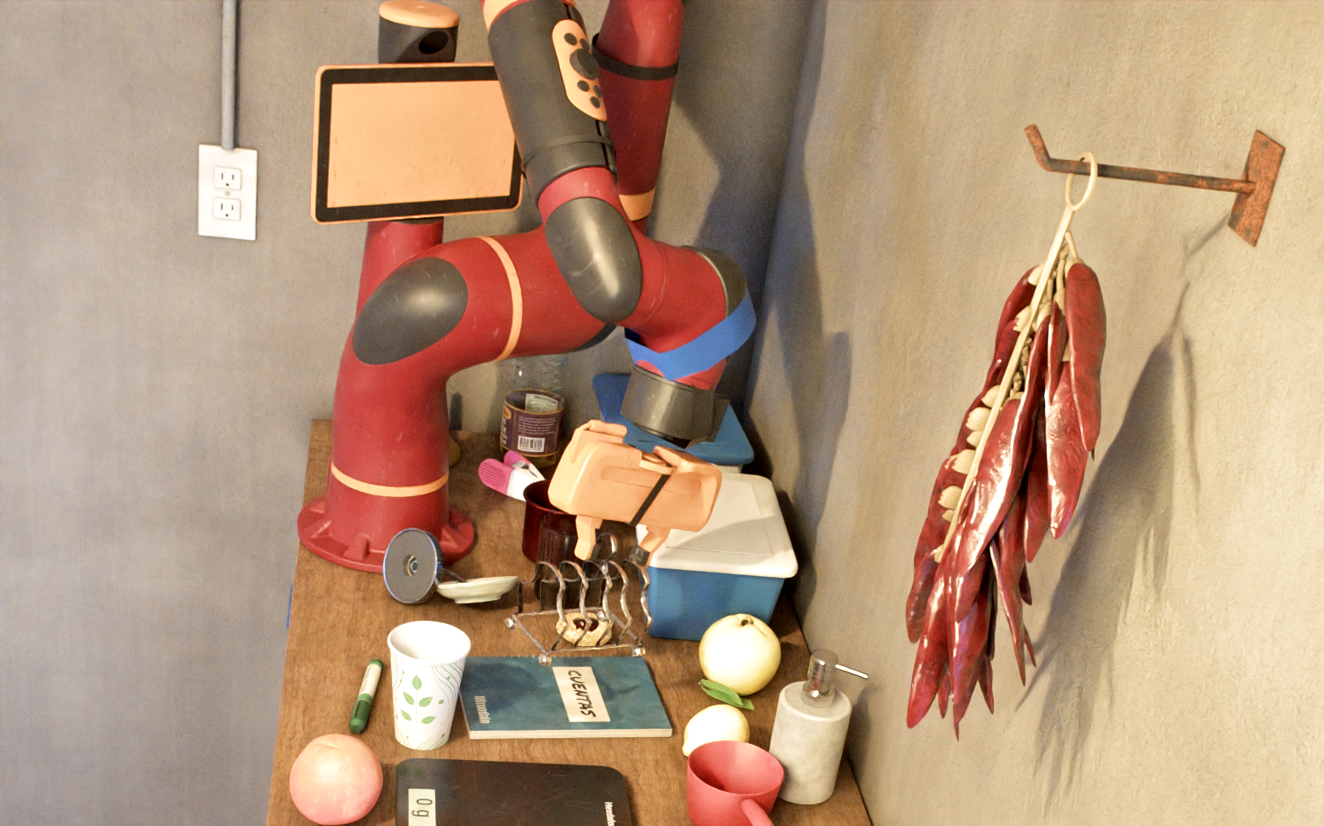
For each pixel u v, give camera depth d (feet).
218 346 7.845
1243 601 3.566
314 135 6.087
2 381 7.788
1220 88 3.783
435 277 6.325
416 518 6.946
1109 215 4.317
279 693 8.771
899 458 5.889
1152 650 3.957
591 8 7.345
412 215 6.454
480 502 7.543
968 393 5.253
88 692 8.620
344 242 7.690
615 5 6.225
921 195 5.809
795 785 5.934
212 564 8.370
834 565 6.613
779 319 7.714
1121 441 4.179
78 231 7.509
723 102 7.615
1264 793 3.444
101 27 7.119
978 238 5.241
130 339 7.774
